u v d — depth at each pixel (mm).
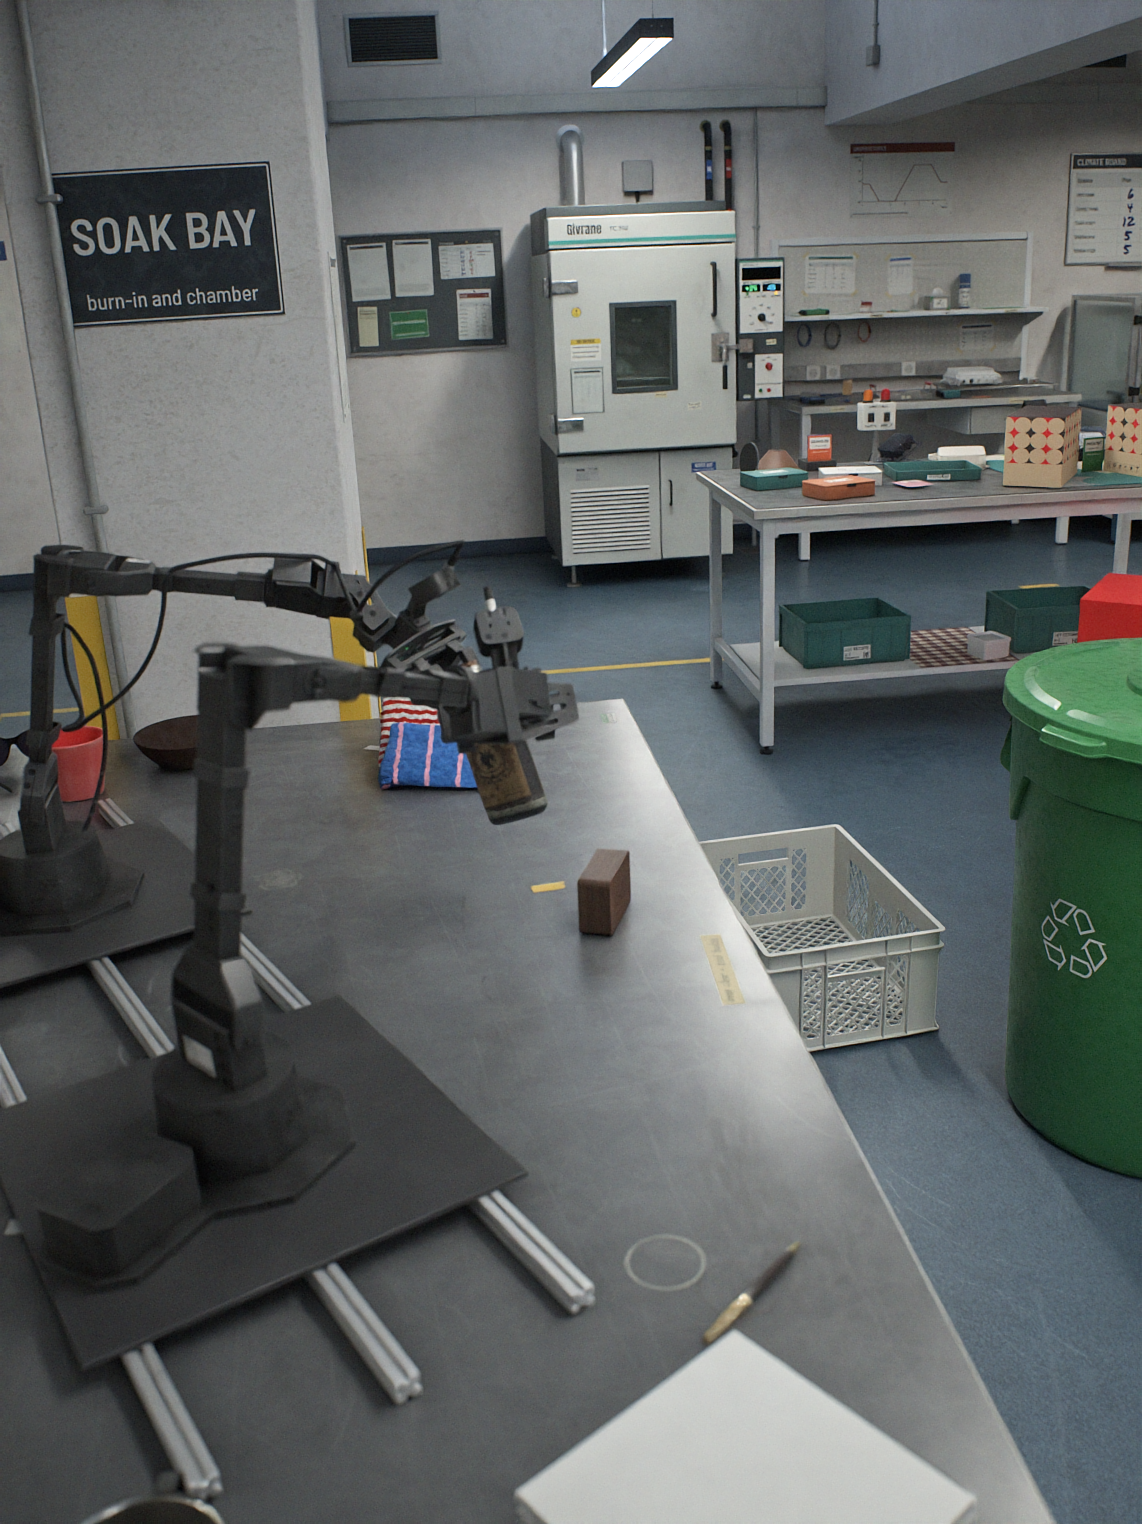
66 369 2197
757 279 6554
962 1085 2722
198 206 2134
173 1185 1065
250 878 1789
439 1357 978
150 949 1608
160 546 2315
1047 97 7420
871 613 5064
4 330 7214
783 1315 1003
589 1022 1412
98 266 2146
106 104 2069
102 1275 1020
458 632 1663
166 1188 1058
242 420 2261
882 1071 2784
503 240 7386
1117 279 7873
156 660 2382
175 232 2143
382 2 6901
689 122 7292
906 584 6867
